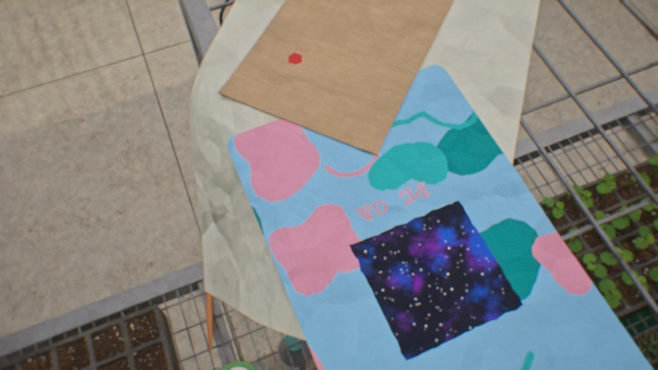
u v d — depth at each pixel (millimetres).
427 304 350
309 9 479
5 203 2022
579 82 2298
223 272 425
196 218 1994
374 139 410
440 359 333
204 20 476
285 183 391
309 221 377
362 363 332
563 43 2407
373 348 336
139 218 1990
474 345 337
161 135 2170
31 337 981
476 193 389
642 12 2499
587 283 358
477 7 482
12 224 1980
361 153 406
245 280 393
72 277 1880
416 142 410
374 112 423
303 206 382
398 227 377
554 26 2457
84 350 914
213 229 435
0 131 2181
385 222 378
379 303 350
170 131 2179
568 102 2247
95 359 908
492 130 417
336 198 387
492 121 422
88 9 2515
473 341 339
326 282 355
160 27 2459
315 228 374
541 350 336
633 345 339
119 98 2261
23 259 1913
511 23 472
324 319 344
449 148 408
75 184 2061
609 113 1222
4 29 2454
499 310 348
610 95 2264
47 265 1902
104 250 1929
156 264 1903
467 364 332
